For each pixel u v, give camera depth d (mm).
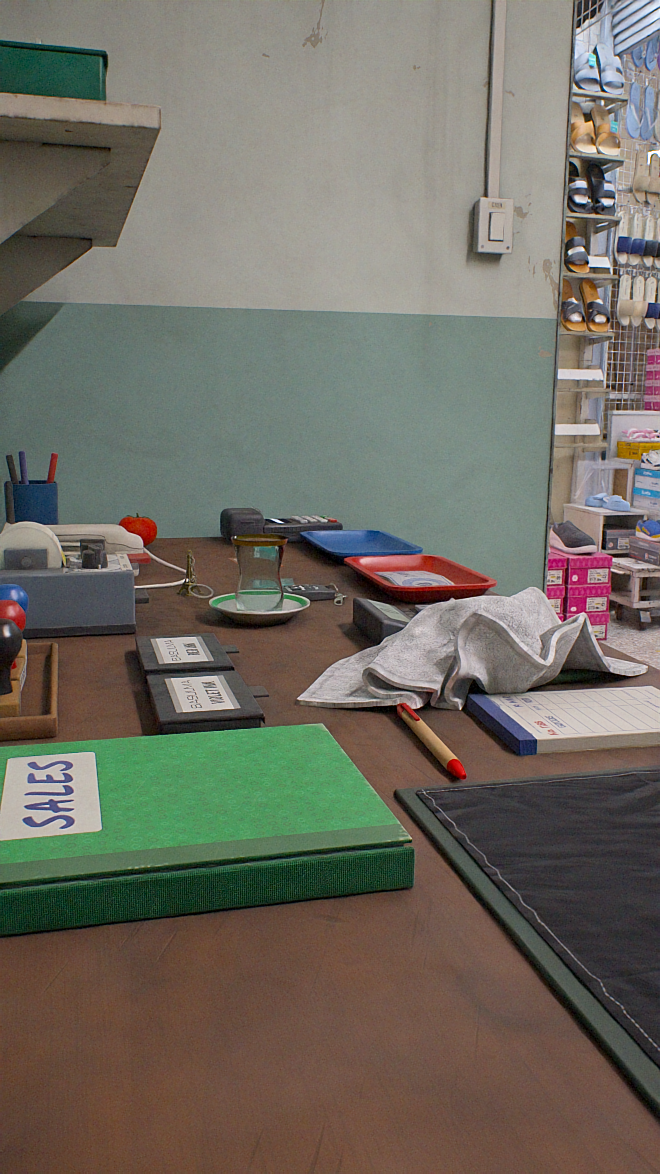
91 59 827
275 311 1694
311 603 1128
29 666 840
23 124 806
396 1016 382
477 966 416
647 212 5006
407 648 787
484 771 632
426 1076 349
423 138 1704
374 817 504
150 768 566
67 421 1641
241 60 1608
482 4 1688
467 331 1786
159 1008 386
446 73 1694
